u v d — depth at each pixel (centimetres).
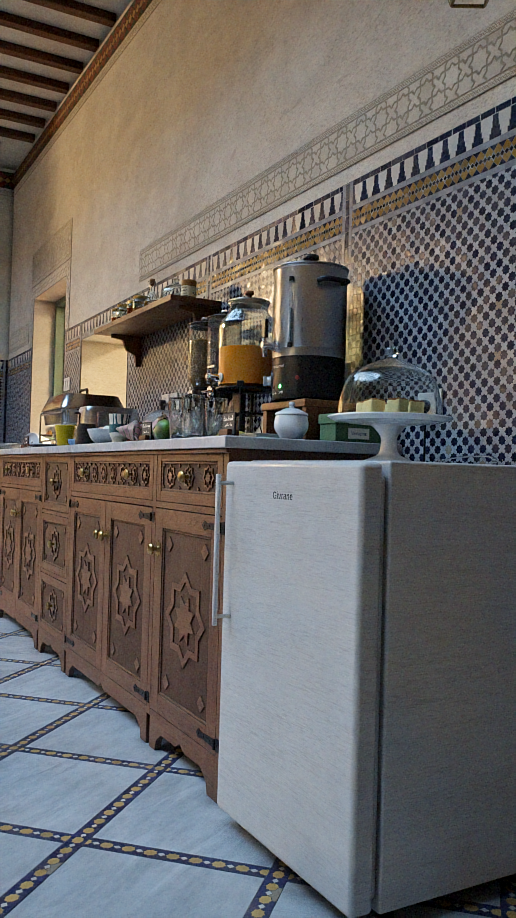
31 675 311.0
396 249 225.2
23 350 633.3
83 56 503.6
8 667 322.4
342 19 253.5
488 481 154.3
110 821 184.2
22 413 627.5
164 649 229.3
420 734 145.9
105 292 455.6
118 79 448.1
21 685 296.4
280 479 163.8
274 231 286.5
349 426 214.3
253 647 171.3
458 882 150.2
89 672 287.1
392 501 143.0
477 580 152.8
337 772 142.8
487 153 195.5
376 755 142.5
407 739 144.4
